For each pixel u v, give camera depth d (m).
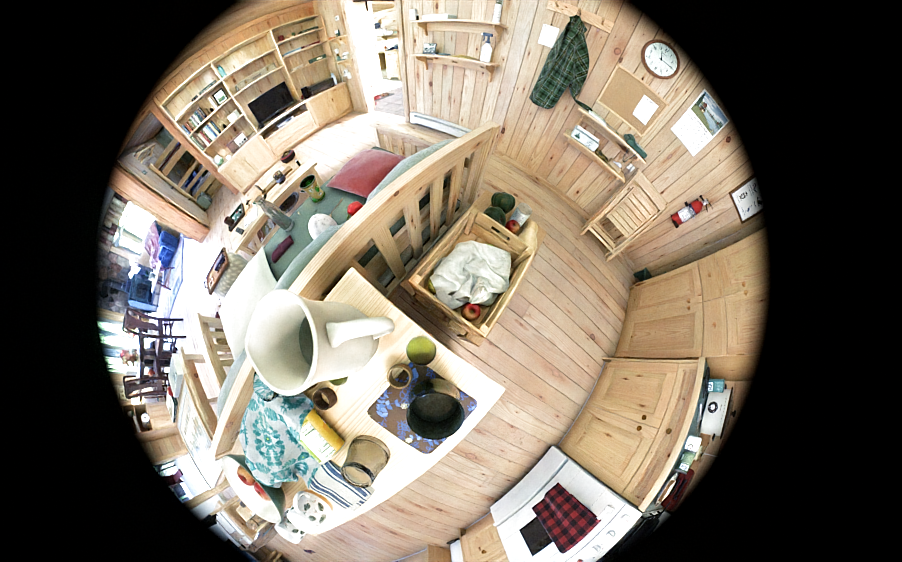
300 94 1.373
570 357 1.028
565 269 1.245
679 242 0.600
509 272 0.666
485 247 0.692
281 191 0.954
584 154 0.954
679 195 0.430
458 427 0.201
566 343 1.064
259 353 0.126
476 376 0.298
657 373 0.432
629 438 0.338
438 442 0.252
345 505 0.161
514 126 1.208
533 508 0.357
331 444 0.200
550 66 0.493
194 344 0.879
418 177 0.430
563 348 1.053
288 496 0.145
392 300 0.985
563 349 1.051
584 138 0.770
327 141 1.800
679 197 0.436
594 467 0.380
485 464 0.788
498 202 0.756
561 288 1.195
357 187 0.808
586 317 1.120
